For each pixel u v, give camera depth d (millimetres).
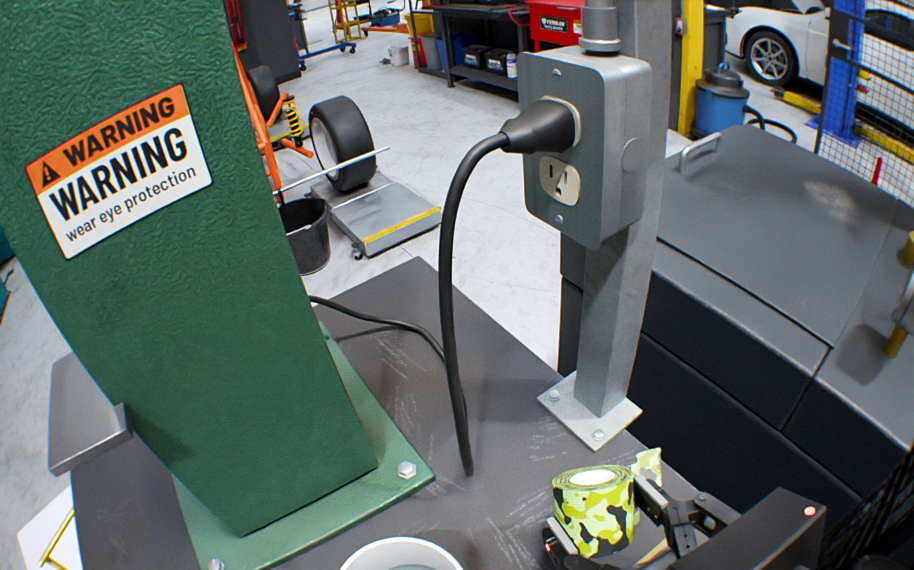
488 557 374
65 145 176
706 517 260
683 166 760
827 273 527
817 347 444
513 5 3466
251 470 350
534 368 543
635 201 297
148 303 244
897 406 347
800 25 3403
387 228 2250
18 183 165
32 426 1557
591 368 446
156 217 227
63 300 207
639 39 249
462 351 576
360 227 2329
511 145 253
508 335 588
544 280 2035
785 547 124
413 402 524
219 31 201
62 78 159
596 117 246
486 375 543
